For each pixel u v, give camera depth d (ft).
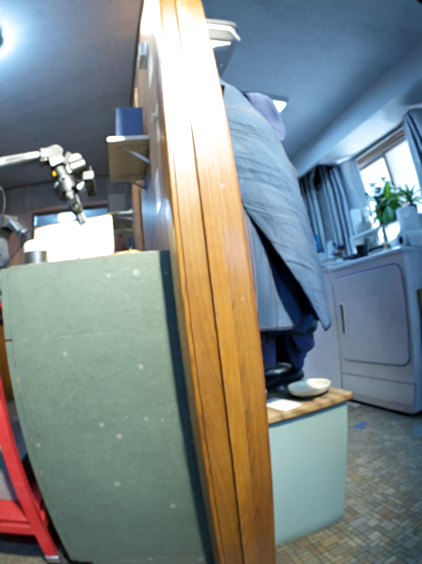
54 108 6.703
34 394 1.951
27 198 10.545
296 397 2.698
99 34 4.564
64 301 2.082
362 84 6.806
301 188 13.583
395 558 1.487
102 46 4.962
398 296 4.784
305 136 10.111
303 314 2.366
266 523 1.869
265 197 2.276
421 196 7.255
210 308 1.948
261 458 1.918
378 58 5.524
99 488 1.967
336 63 6.036
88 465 1.976
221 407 1.897
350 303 6.158
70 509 1.878
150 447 2.104
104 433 2.040
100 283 2.156
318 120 9.004
